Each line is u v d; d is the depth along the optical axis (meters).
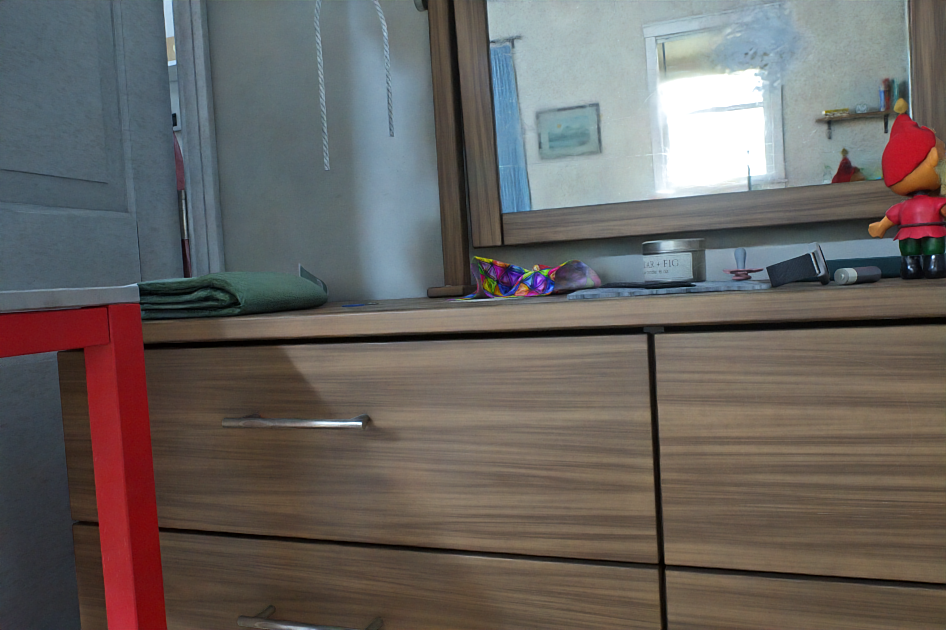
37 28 1.144
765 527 0.641
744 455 0.643
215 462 0.837
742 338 0.638
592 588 0.697
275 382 0.803
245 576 0.833
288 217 1.361
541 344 0.699
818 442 0.622
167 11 3.516
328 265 1.339
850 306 0.599
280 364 0.799
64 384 0.908
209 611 0.854
